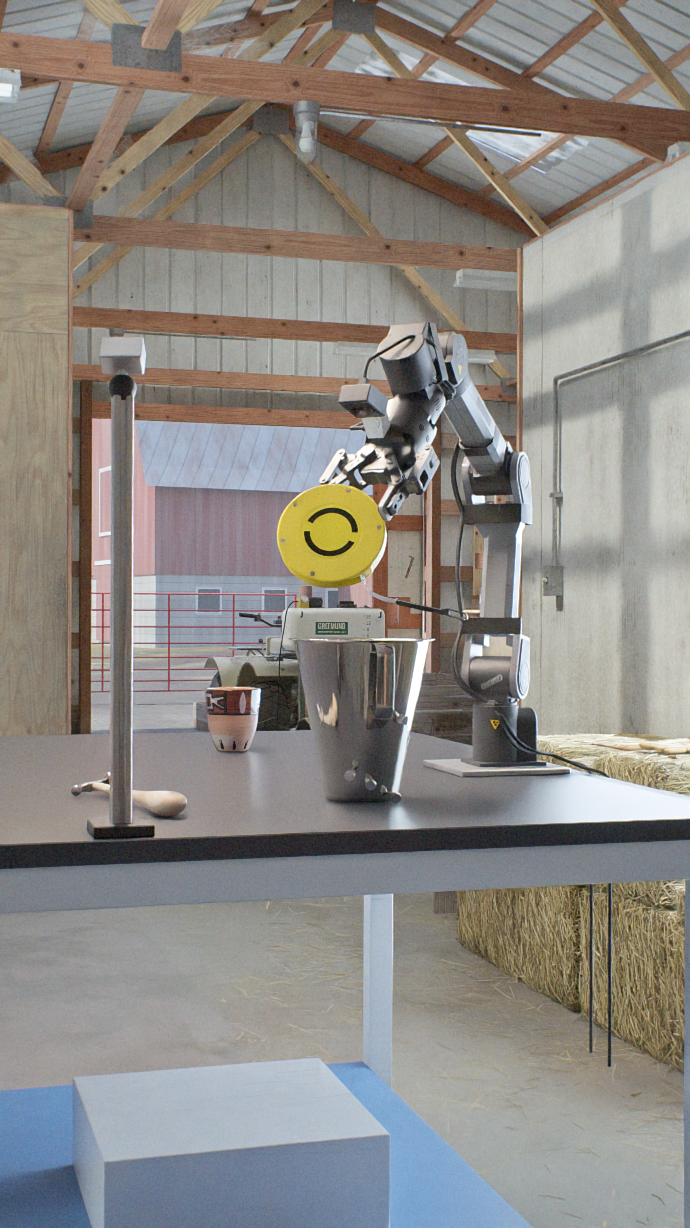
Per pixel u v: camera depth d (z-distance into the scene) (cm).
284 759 228.6
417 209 1390.3
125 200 1310.0
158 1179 199.5
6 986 439.2
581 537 514.2
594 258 505.8
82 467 1278.6
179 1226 200.3
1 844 143.8
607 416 496.3
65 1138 244.8
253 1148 203.1
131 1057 369.5
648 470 469.7
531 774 207.3
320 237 840.6
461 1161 235.2
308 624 1068.2
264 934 511.8
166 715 1604.7
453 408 199.2
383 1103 262.9
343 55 1211.0
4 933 511.8
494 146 1293.0
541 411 545.7
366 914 286.3
